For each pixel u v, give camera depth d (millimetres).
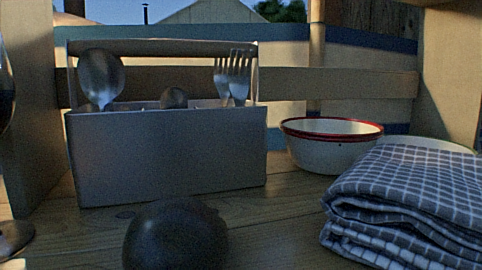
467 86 494
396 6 772
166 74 424
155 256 130
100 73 273
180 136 304
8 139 242
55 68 369
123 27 461
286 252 221
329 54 570
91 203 288
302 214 285
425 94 593
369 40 584
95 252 215
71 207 291
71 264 198
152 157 299
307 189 346
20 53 263
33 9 293
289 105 575
